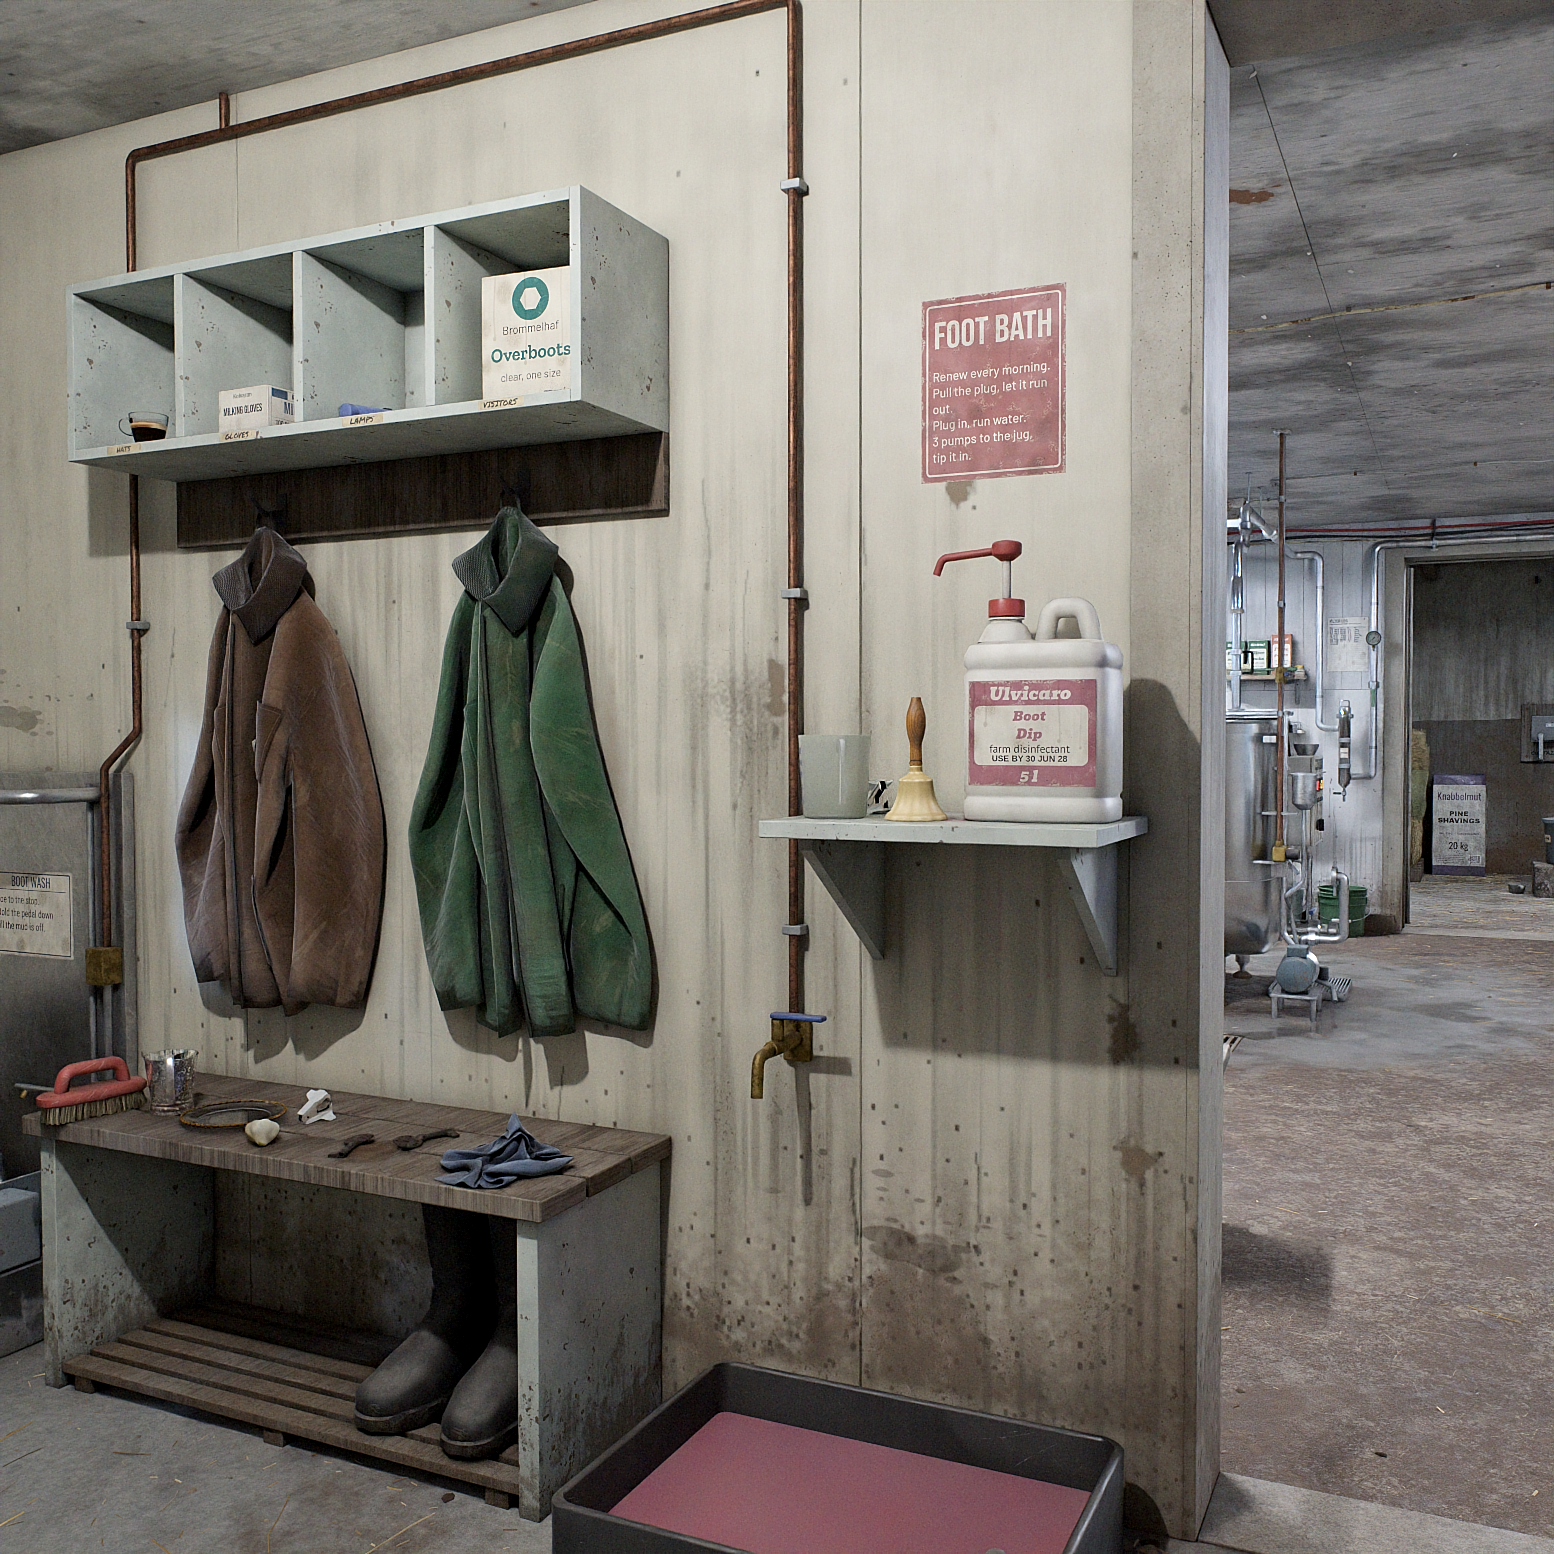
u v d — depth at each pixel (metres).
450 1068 2.469
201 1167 2.681
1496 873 11.302
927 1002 2.098
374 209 2.489
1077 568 1.987
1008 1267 2.056
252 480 2.598
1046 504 2.003
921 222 2.070
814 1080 2.177
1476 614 11.316
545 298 2.133
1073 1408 2.021
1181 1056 1.938
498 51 2.371
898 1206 2.126
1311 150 2.880
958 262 2.048
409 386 2.457
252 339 2.485
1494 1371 2.471
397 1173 2.085
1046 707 1.791
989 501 2.038
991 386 2.030
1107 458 1.965
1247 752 5.612
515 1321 2.216
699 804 2.249
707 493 2.228
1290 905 5.733
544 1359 2.007
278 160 2.579
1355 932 7.764
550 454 2.325
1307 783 5.550
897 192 2.084
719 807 2.234
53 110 2.683
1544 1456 2.179
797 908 2.159
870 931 2.070
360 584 2.524
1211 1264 2.043
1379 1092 4.405
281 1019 2.630
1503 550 7.648
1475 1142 3.861
